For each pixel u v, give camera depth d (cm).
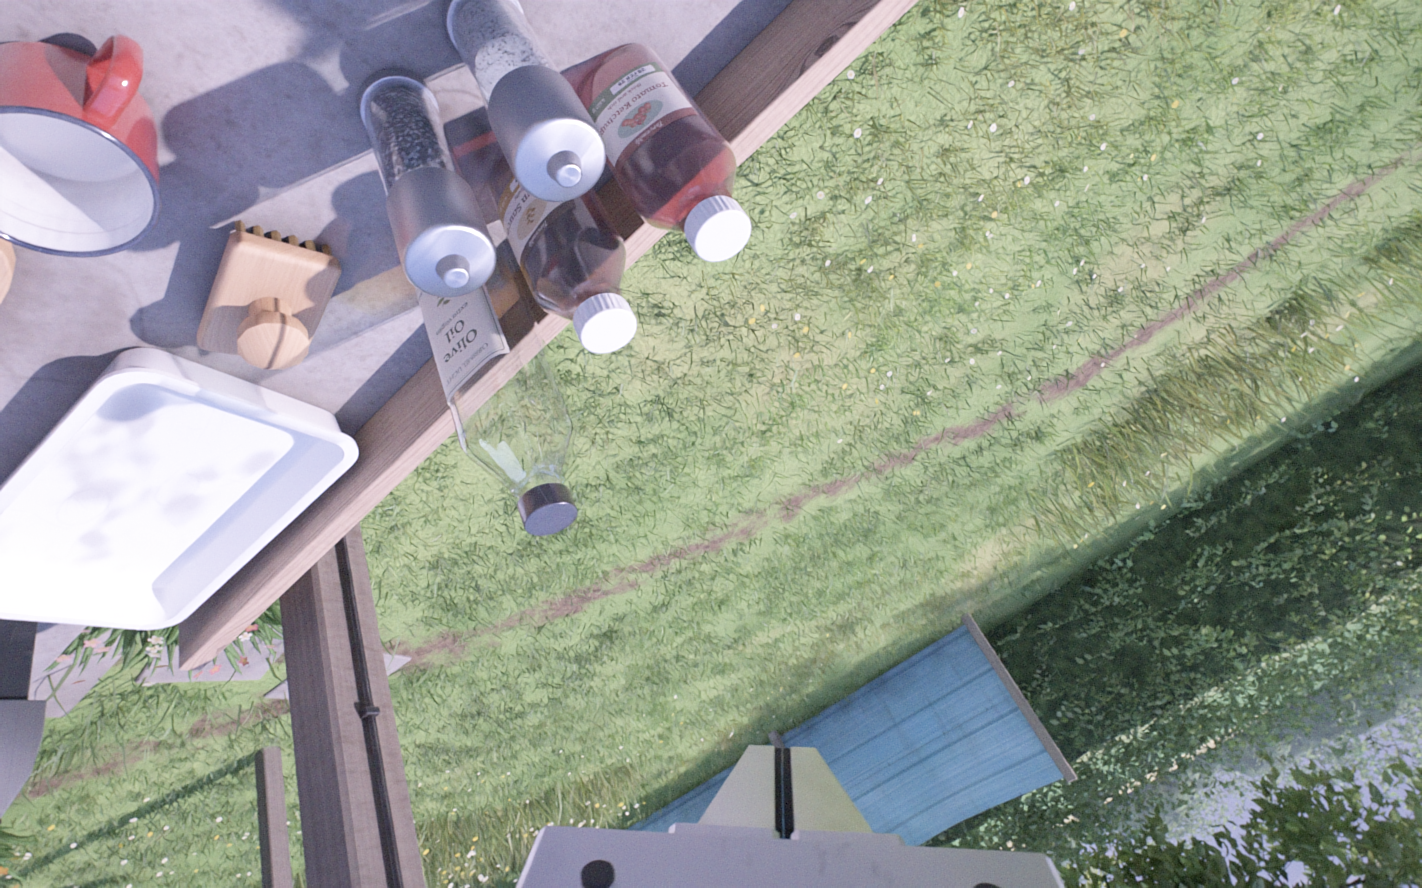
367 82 46.8
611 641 441.6
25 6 38.3
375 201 53.5
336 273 52.7
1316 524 695.8
